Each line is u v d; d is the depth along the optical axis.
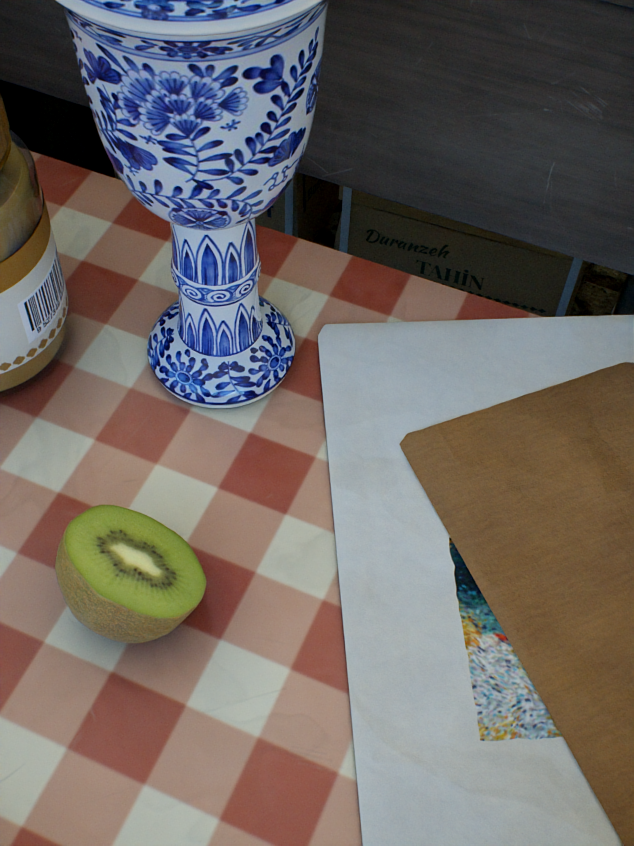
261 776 0.386
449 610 0.427
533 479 0.464
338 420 0.482
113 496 0.458
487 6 0.437
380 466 0.468
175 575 0.405
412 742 0.394
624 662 0.413
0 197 0.421
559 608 0.427
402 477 0.465
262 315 0.494
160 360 0.487
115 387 0.493
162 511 0.453
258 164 0.367
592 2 0.418
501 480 0.464
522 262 1.406
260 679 0.409
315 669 0.412
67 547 0.388
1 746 0.391
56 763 0.388
